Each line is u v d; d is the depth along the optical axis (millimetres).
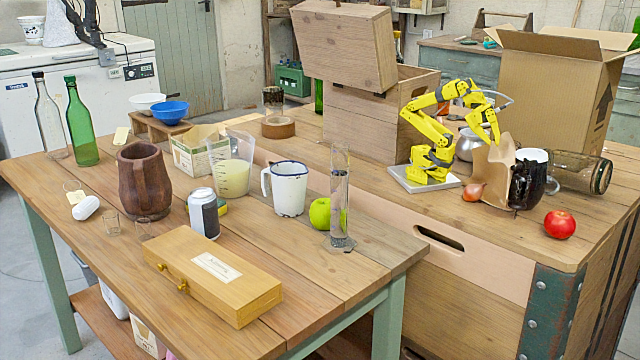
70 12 3404
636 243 1410
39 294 2261
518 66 1394
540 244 1042
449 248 1196
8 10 3359
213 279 961
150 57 3463
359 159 1468
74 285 2321
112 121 3405
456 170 1392
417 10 3738
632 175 1356
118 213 1302
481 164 1336
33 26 3184
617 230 1156
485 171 1319
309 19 1309
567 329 1073
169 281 1033
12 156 3030
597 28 3158
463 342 1239
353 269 1069
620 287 1442
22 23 3160
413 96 1525
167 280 1036
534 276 1035
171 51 4283
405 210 1245
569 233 1030
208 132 1588
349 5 1263
